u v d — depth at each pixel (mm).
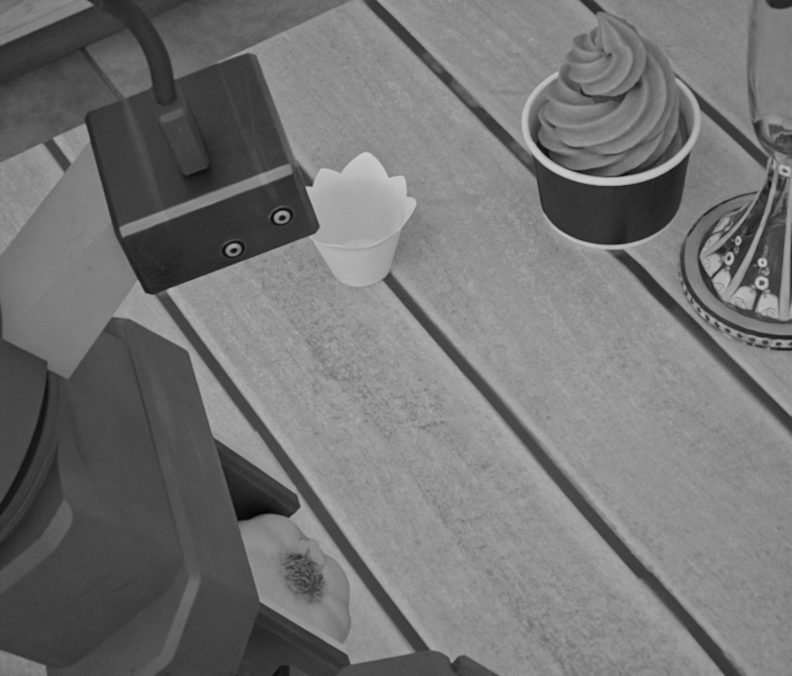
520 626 895
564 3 1181
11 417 432
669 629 888
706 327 1004
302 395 996
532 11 1178
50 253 430
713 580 903
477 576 915
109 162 421
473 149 1104
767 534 917
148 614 471
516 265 1043
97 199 422
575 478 948
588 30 1163
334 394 994
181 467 494
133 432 491
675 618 891
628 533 924
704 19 1161
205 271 423
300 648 519
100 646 478
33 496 453
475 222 1066
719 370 984
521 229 1060
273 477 568
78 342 441
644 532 924
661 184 1010
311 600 548
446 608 905
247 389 1001
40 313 431
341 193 1044
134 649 469
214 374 1010
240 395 999
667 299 1018
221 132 419
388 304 1032
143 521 467
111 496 463
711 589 900
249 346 1020
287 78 1156
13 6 2274
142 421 498
